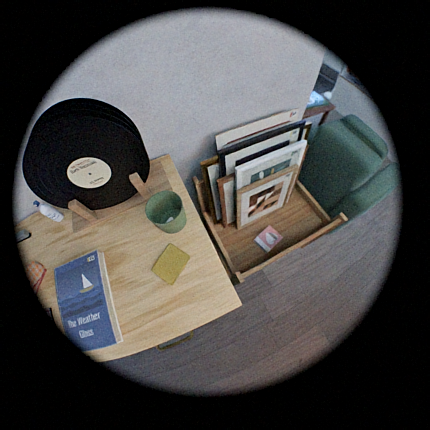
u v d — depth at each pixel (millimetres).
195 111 555
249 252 883
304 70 580
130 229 494
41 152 297
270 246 857
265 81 564
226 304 385
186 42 377
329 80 2476
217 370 920
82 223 499
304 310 1049
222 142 644
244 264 856
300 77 603
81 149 338
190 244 460
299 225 933
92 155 361
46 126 267
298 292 1108
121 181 458
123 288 415
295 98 688
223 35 393
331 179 892
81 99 328
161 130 559
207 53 419
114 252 463
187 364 947
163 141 597
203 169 643
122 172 436
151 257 450
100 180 423
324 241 1261
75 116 283
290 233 915
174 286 412
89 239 486
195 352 981
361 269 1127
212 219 988
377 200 776
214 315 375
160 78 426
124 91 413
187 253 449
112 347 347
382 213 1320
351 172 759
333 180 881
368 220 1305
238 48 436
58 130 285
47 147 297
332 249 1225
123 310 389
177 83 456
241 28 389
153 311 386
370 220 1303
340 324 970
